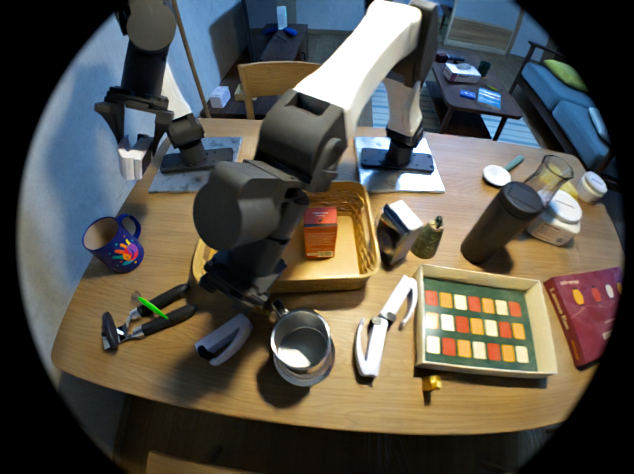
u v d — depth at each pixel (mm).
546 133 2079
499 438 927
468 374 445
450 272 513
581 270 558
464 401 420
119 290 521
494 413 407
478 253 533
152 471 553
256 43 1499
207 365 450
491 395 424
